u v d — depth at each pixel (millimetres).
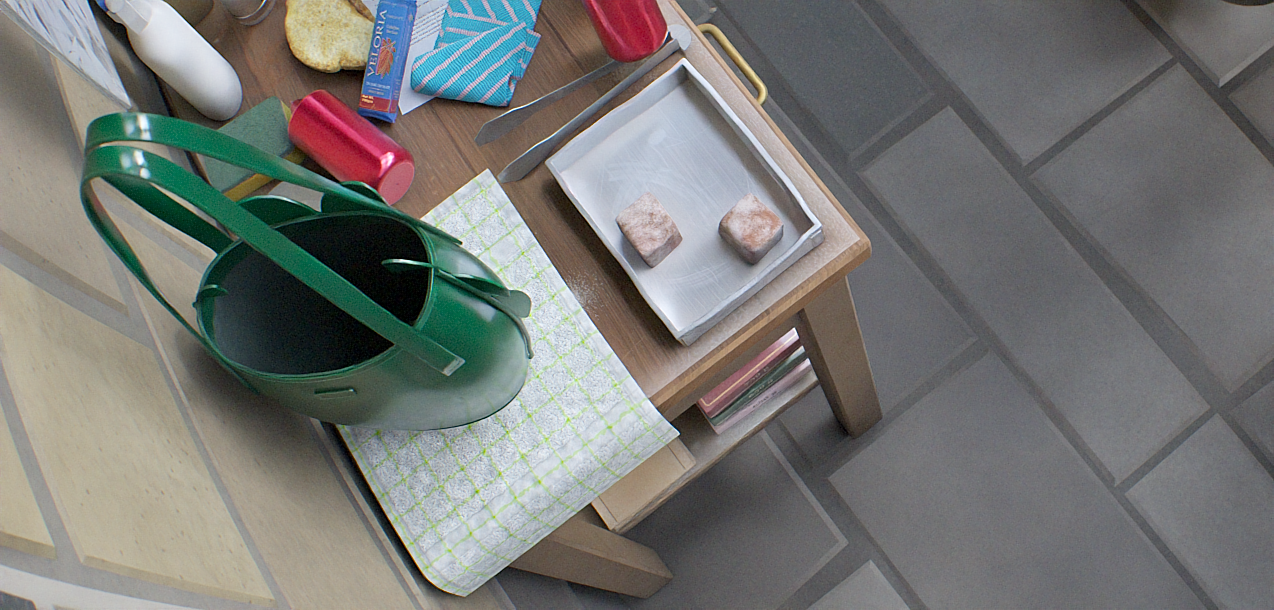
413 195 1098
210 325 821
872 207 1944
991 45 2015
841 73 2005
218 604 637
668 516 1808
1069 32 2019
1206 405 1843
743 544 1794
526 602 1277
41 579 455
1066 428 1840
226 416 834
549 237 1084
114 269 787
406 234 896
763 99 1250
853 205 1941
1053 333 1877
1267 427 1829
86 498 548
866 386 1600
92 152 559
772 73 2012
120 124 563
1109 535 1790
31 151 721
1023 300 1893
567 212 1090
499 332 896
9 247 616
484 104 1123
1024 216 1931
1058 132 1970
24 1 671
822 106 1988
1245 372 1854
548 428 1030
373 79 1094
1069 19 2026
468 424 1026
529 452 1024
